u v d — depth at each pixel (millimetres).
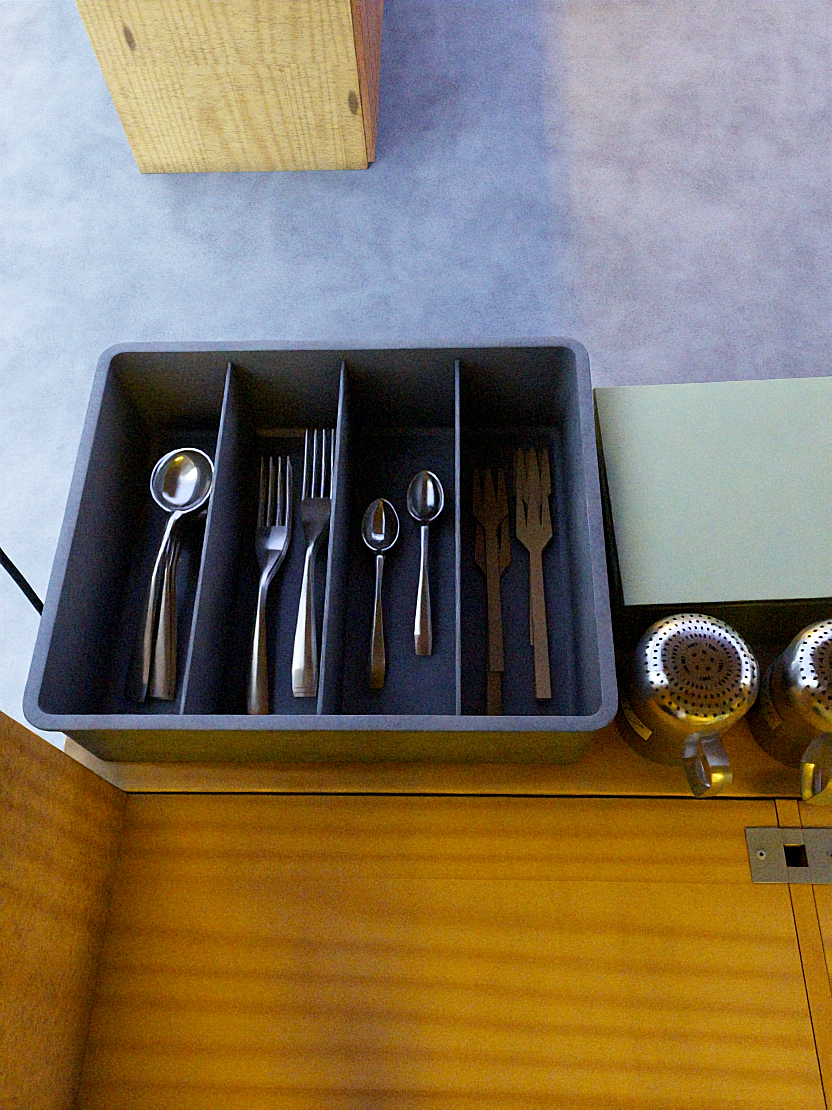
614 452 602
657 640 521
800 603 556
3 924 430
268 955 543
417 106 2298
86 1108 512
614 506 583
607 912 546
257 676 602
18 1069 446
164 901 559
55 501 1814
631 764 585
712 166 2158
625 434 608
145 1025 529
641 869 556
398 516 670
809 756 551
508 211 2122
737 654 512
